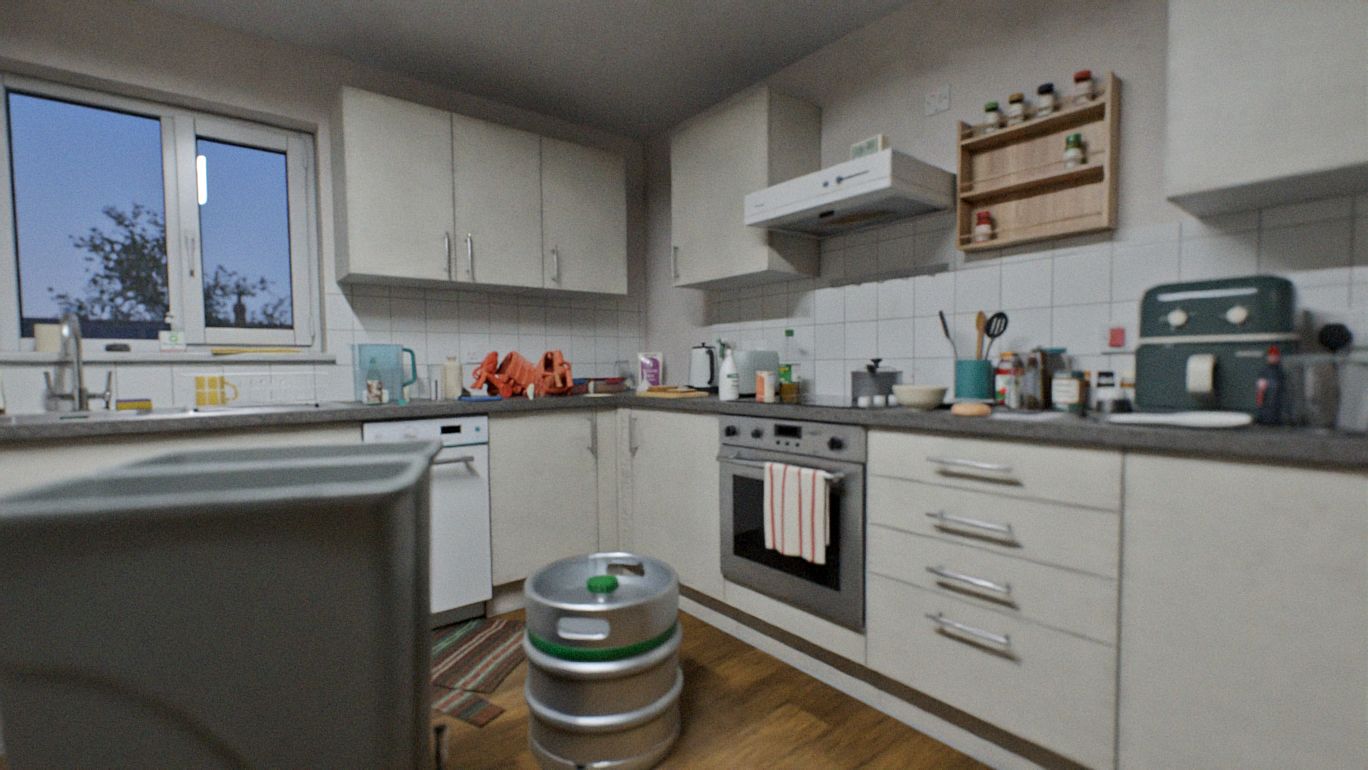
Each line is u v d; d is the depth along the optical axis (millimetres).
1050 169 1789
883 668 1660
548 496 2508
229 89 2241
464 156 2481
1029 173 1834
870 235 2277
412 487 831
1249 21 1209
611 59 2499
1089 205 1713
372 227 2271
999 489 1396
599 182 2891
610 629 1435
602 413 2663
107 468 956
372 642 812
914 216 2083
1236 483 1072
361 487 780
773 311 2681
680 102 2915
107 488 904
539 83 2704
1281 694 1036
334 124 2359
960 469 1467
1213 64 1254
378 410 2049
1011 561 1381
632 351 3423
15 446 1546
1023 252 1854
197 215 2273
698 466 2262
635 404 2538
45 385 1958
